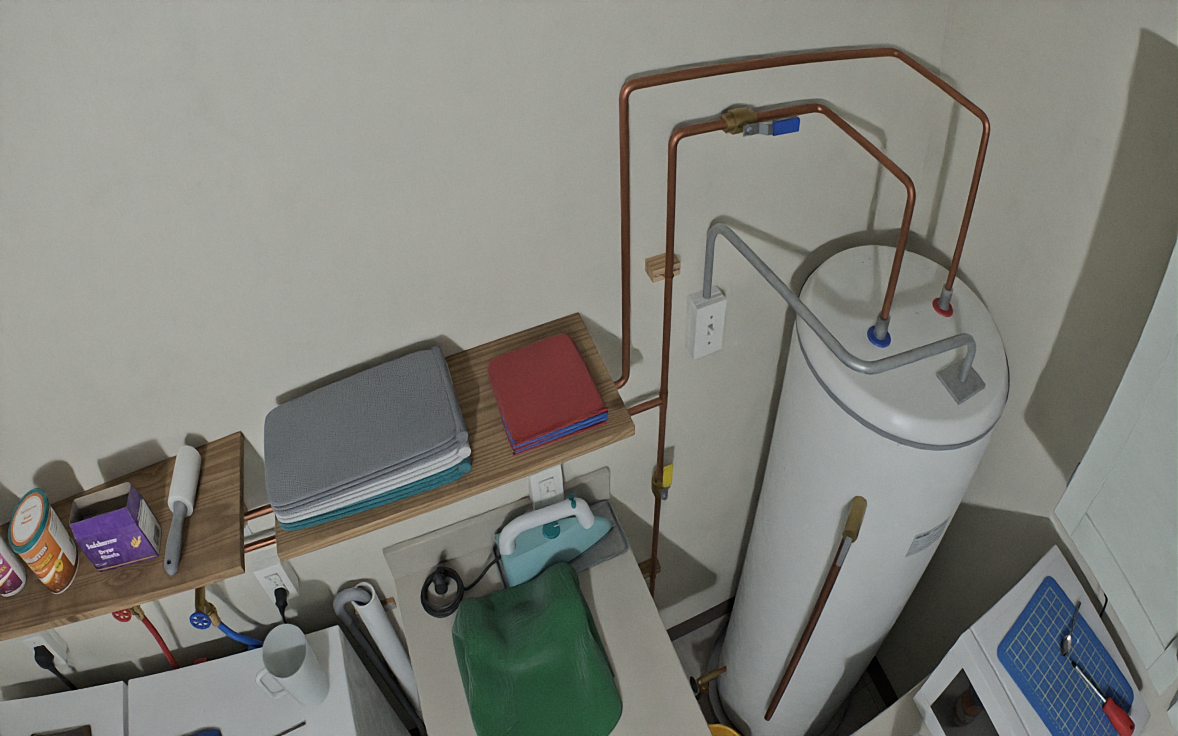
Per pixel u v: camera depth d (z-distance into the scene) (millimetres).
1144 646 635
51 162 679
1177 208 684
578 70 974
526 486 1477
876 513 1136
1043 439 1162
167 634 1317
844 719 1989
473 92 933
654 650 1327
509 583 1407
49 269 760
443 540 1446
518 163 1029
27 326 781
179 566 902
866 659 1547
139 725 1134
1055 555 1035
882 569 1229
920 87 1241
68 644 1199
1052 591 982
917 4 1108
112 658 1290
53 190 702
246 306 972
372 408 1022
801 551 1337
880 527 1153
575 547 1456
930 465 1027
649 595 1413
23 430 867
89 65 641
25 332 784
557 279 1189
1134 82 711
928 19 1139
